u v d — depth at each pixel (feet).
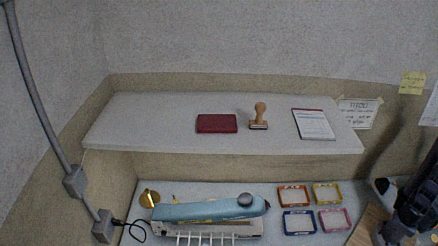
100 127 2.175
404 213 2.203
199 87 2.751
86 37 2.045
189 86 2.744
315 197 3.339
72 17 1.751
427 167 2.130
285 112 2.423
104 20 2.257
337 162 3.465
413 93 2.663
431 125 2.984
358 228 2.850
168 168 3.569
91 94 2.255
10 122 1.153
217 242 2.847
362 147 1.981
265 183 3.656
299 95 2.722
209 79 2.688
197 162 3.476
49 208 1.518
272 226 3.033
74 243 1.801
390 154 3.379
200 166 3.525
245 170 3.563
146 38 2.398
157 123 2.240
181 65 2.589
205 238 2.852
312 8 2.166
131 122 2.248
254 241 2.856
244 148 1.981
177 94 2.688
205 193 3.494
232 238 2.674
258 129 2.187
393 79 2.582
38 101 1.361
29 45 1.271
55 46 1.579
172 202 3.342
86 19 1.992
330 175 3.646
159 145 1.990
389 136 3.148
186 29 2.346
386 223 2.602
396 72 2.520
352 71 2.561
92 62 2.223
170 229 2.753
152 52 2.495
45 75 1.498
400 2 1.993
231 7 2.204
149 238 2.848
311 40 2.374
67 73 1.796
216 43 2.435
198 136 2.096
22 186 1.241
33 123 1.389
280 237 2.890
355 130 3.086
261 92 2.753
